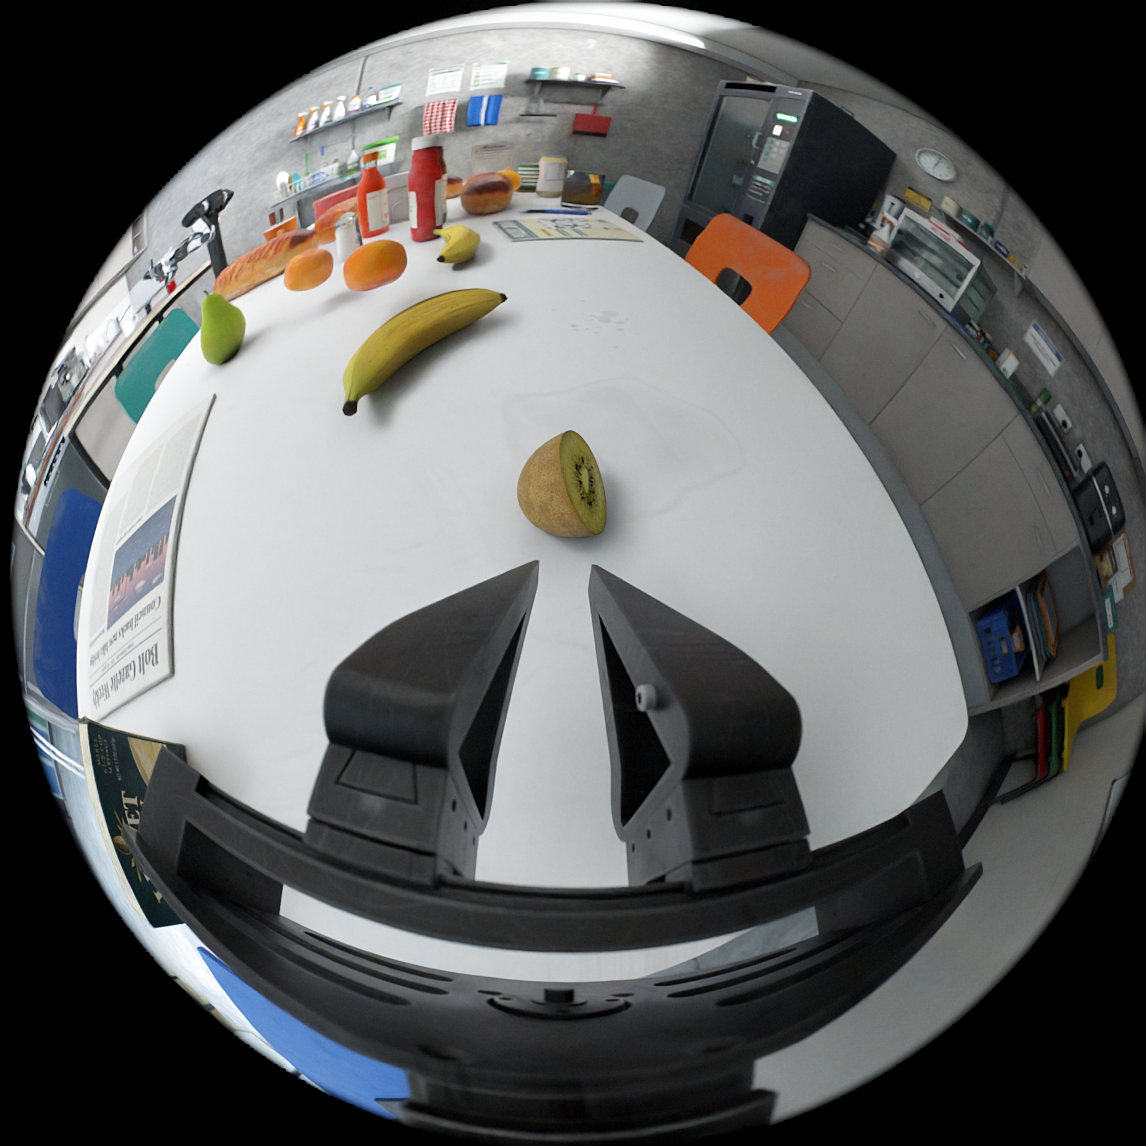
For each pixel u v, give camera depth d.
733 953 0.599
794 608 0.192
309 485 0.182
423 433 0.205
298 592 0.157
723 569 0.195
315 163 0.639
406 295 0.280
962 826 0.750
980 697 0.912
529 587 0.101
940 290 0.659
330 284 0.299
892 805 0.149
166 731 0.103
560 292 0.299
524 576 0.097
